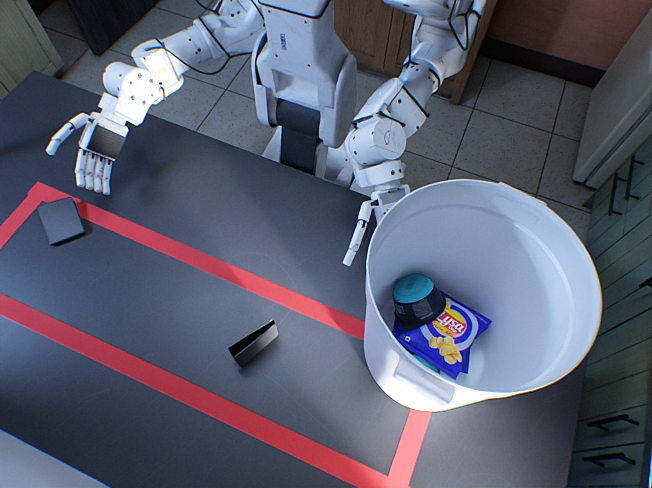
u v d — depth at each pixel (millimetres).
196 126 2240
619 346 1335
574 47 2297
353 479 846
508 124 2301
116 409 890
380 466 857
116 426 876
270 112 1143
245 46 1087
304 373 931
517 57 2455
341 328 976
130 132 1202
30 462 726
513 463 866
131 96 989
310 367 937
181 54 1039
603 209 1838
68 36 2499
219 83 2375
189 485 835
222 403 900
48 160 1154
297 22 863
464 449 875
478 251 831
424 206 733
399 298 879
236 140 2207
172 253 1046
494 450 875
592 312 618
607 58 2280
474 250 834
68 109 1231
